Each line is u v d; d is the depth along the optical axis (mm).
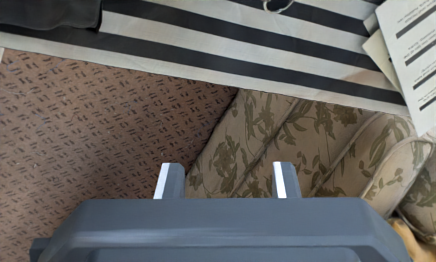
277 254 212
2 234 1828
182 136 1877
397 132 1460
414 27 637
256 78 608
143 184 1938
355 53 644
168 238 217
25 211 1808
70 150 1735
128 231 220
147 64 545
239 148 1812
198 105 1825
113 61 529
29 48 490
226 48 570
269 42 587
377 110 722
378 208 1502
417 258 1518
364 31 629
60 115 1647
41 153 1700
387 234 228
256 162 1767
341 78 659
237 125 1826
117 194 1919
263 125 1755
